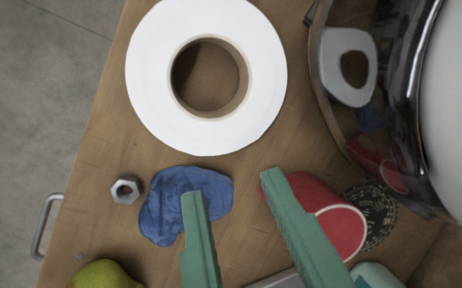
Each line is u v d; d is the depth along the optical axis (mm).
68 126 1121
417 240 446
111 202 327
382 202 406
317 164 367
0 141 1088
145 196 333
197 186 335
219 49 299
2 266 1242
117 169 317
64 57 1045
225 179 336
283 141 347
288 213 118
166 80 249
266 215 375
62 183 1184
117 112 298
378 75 345
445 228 451
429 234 447
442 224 446
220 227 367
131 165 318
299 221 114
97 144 304
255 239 383
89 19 1025
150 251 357
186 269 106
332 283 93
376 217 412
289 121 340
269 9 297
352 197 392
